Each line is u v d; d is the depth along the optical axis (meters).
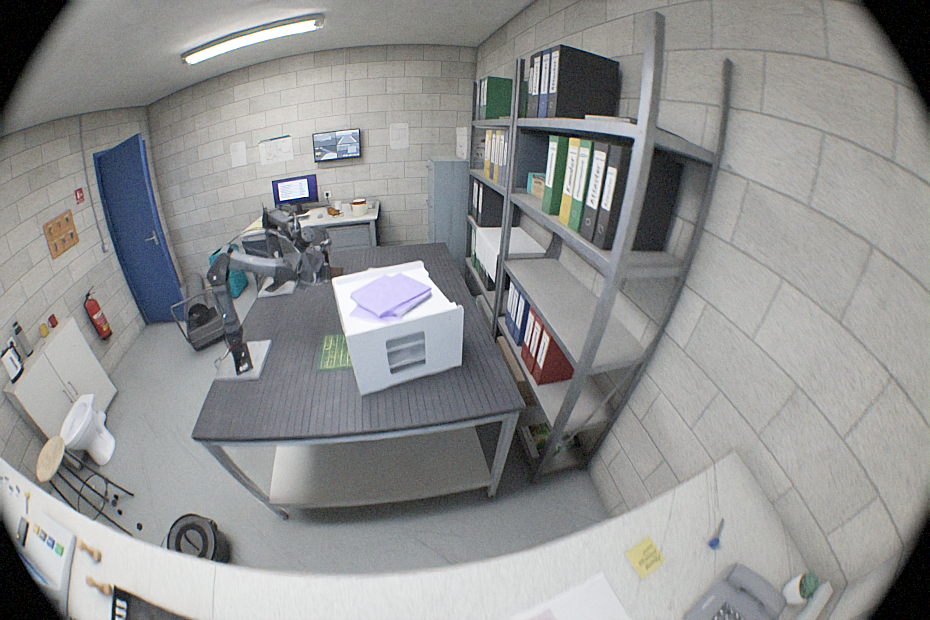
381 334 0.863
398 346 0.927
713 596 0.300
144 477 1.043
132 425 1.307
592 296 1.382
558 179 1.053
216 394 0.859
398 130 2.952
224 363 0.969
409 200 3.454
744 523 0.435
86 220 1.248
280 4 1.001
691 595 0.334
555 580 0.428
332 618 0.336
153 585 0.230
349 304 0.986
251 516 1.119
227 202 2.839
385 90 2.654
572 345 1.074
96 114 0.960
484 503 1.367
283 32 1.333
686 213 0.796
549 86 0.943
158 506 0.941
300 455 1.276
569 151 0.928
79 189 1.060
